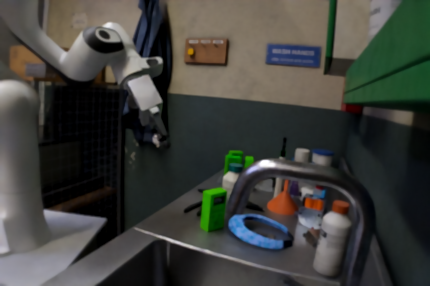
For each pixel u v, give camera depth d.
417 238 0.283
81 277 0.446
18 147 0.528
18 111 0.473
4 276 0.468
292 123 1.229
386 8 0.265
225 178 0.740
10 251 0.540
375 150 0.587
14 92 0.469
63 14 1.667
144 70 0.701
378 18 0.275
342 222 0.495
